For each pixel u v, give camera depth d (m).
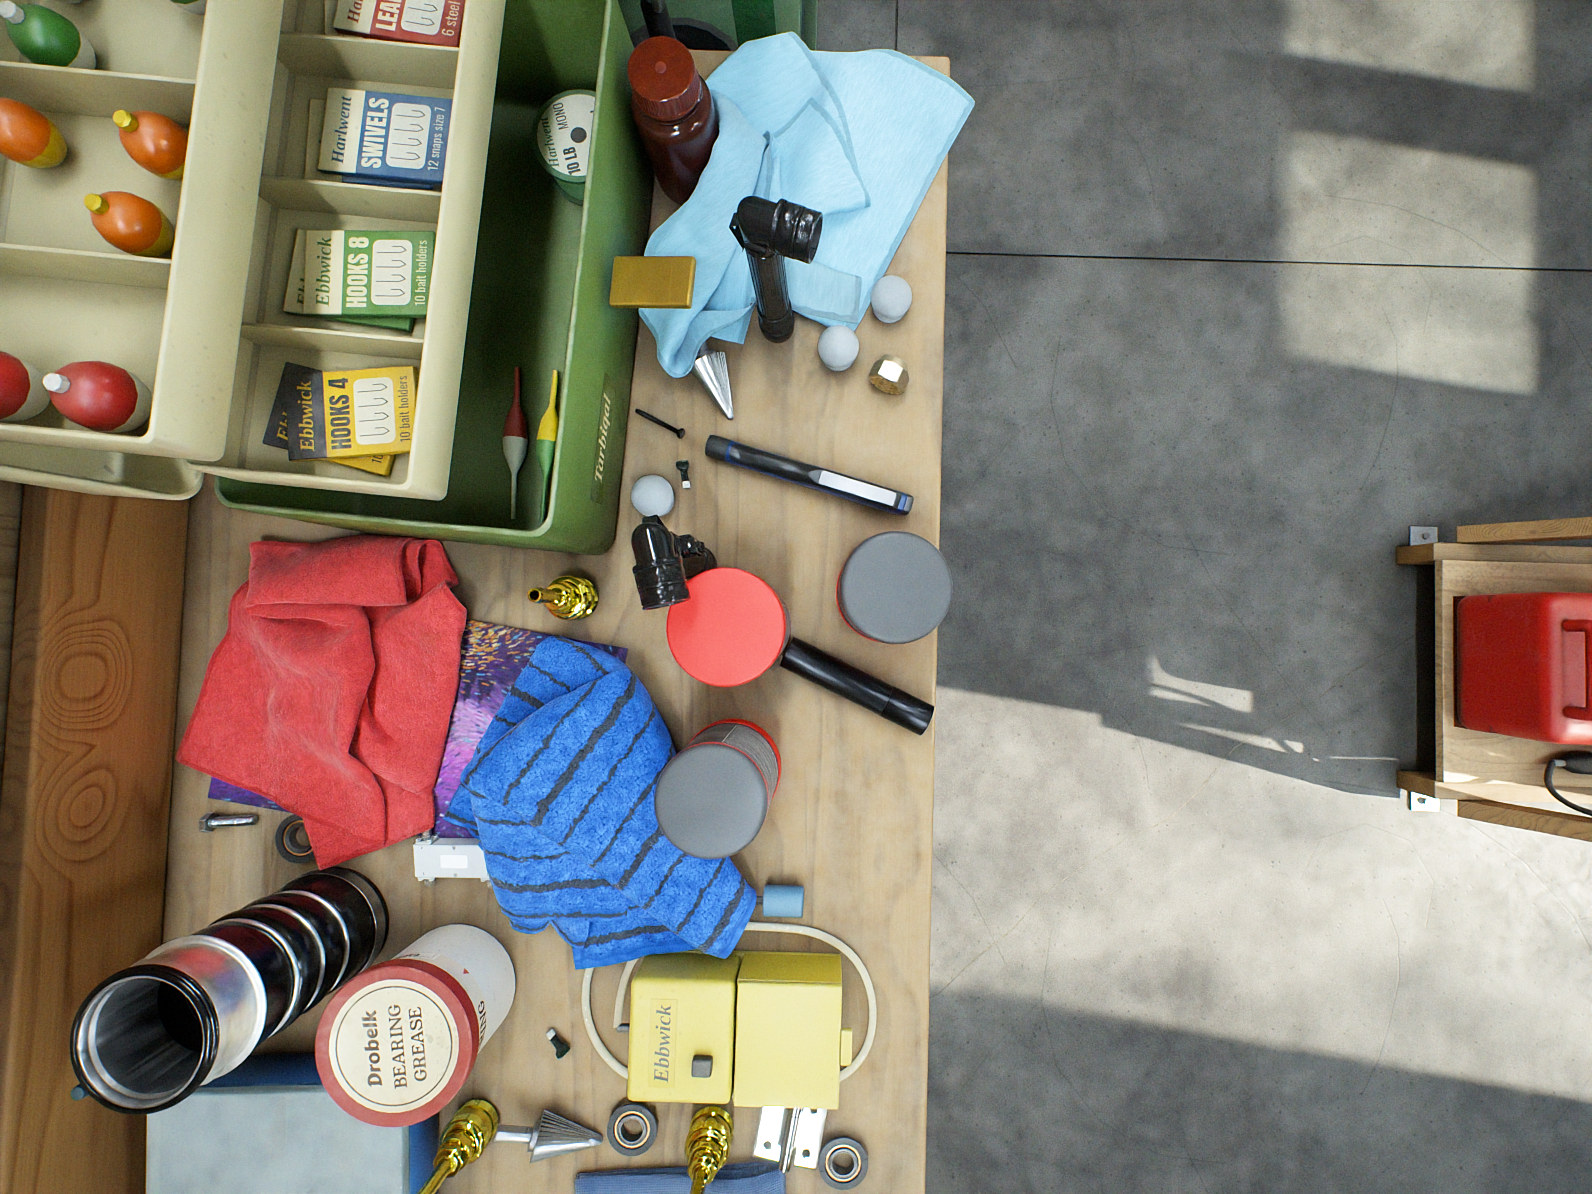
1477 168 1.431
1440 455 1.409
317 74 0.377
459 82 0.348
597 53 0.454
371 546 0.476
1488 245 1.425
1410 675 1.392
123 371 0.289
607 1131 0.477
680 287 0.415
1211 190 1.430
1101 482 1.407
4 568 0.407
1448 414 1.412
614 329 0.453
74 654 0.426
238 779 0.488
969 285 1.423
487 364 0.501
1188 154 1.433
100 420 0.283
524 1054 0.486
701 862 0.455
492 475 0.498
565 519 0.403
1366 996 1.369
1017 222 1.428
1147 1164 1.357
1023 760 1.386
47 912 0.415
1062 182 1.431
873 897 0.490
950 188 1.430
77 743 0.429
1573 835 1.178
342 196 0.358
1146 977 1.370
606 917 0.464
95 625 0.438
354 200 0.360
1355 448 1.410
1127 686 1.392
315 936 0.429
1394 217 1.428
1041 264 1.424
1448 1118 1.360
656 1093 0.442
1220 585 1.399
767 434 0.503
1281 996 1.369
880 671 0.496
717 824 0.398
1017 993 1.369
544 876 0.451
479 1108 0.476
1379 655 1.394
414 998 0.416
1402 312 1.420
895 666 0.496
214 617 0.498
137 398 0.290
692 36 0.822
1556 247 1.425
